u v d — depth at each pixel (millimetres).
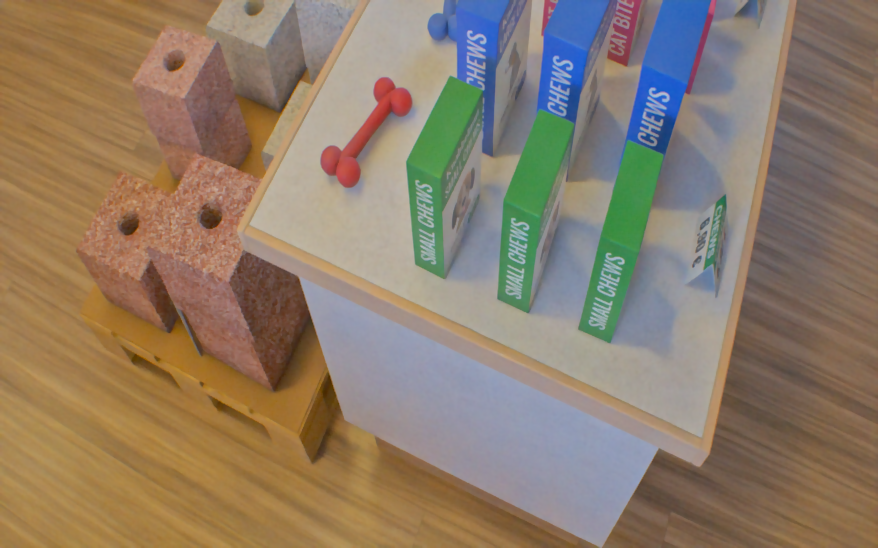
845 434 1689
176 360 1520
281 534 1551
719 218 904
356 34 1056
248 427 1633
